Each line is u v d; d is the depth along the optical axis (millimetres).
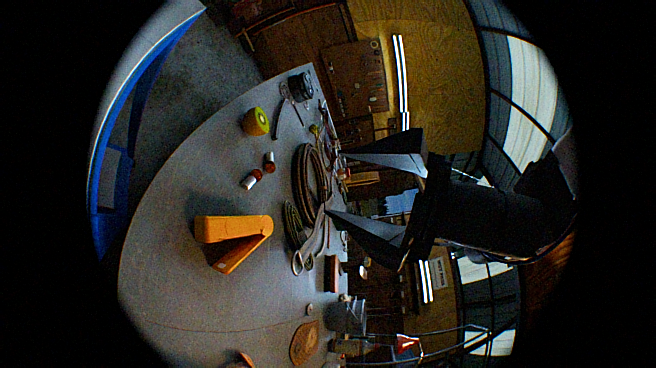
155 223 63
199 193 125
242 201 196
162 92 374
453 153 2607
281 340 161
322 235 518
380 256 94
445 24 766
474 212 71
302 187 372
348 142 2530
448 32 851
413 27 982
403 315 1184
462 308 2162
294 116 434
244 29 920
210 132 145
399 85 1673
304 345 206
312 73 753
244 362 63
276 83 331
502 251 52
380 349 948
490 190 70
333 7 903
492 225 59
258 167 246
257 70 1483
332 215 131
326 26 1131
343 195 1037
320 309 356
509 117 1106
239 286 144
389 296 1430
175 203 92
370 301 1459
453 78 1413
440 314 1007
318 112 754
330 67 1539
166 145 498
